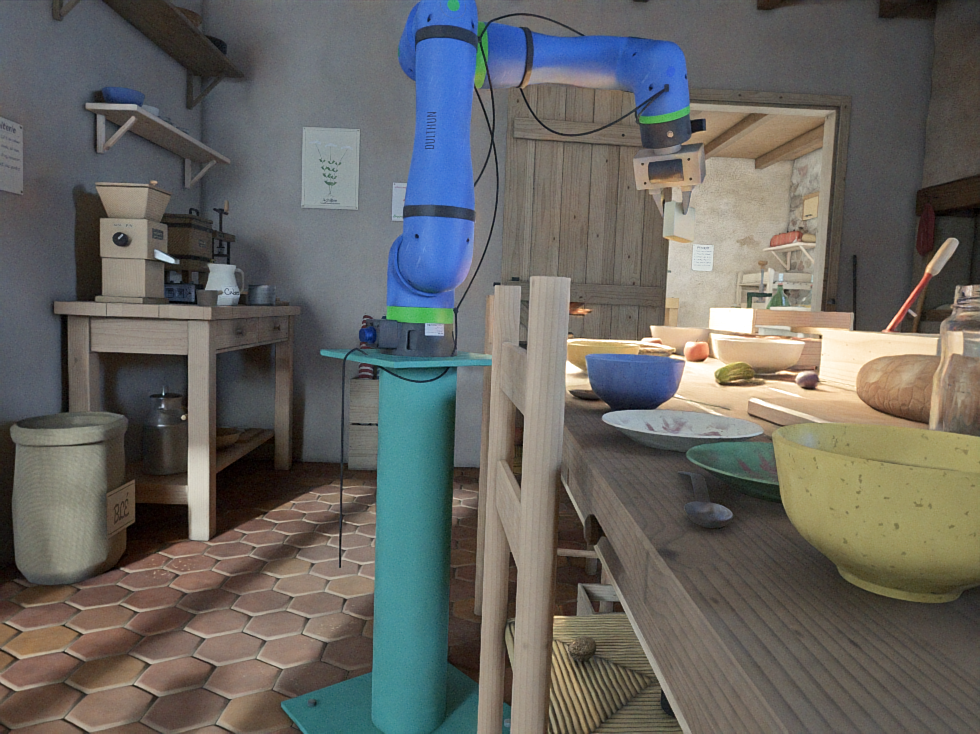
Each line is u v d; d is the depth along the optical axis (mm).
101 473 2152
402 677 1410
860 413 820
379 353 1401
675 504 492
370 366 3670
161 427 2654
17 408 2268
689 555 390
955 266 3708
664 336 2197
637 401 889
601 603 1992
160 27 2915
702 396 1131
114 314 2429
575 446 700
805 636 295
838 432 415
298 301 3776
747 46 3694
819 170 6466
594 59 1411
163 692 1567
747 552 398
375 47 3662
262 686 1610
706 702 296
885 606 329
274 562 2368
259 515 2872
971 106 3358
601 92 3596
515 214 3601
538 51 1380
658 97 1349
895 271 3816
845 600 335
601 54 1411
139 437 3120
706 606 323
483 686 990
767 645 286
